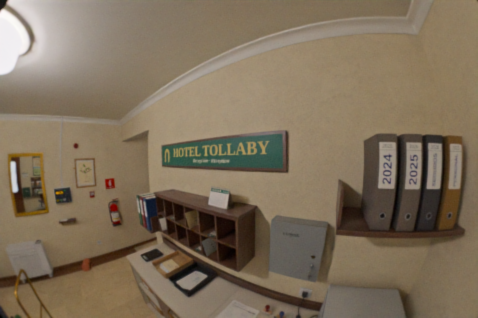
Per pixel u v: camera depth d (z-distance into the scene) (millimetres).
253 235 937
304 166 788
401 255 478
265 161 884
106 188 2249
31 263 664
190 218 1041
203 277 1090
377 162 392
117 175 2455
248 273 1010
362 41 540
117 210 2306
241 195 1011
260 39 804
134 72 1027
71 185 1665
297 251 728
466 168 212
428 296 234
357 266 615
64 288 897
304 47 727
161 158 1553
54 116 1304
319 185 748
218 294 917
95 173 2059
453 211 209
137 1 386
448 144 229
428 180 284
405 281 431
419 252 415
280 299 833
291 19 614
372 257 573
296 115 796
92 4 276
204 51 927
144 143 2960
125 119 2292
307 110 761
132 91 1374
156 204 1265
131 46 704
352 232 423
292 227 744
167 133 1471
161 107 1547
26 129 898
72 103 1189
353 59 591
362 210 559
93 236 1910
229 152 1019
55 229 1297
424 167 301
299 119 789
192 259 1283
